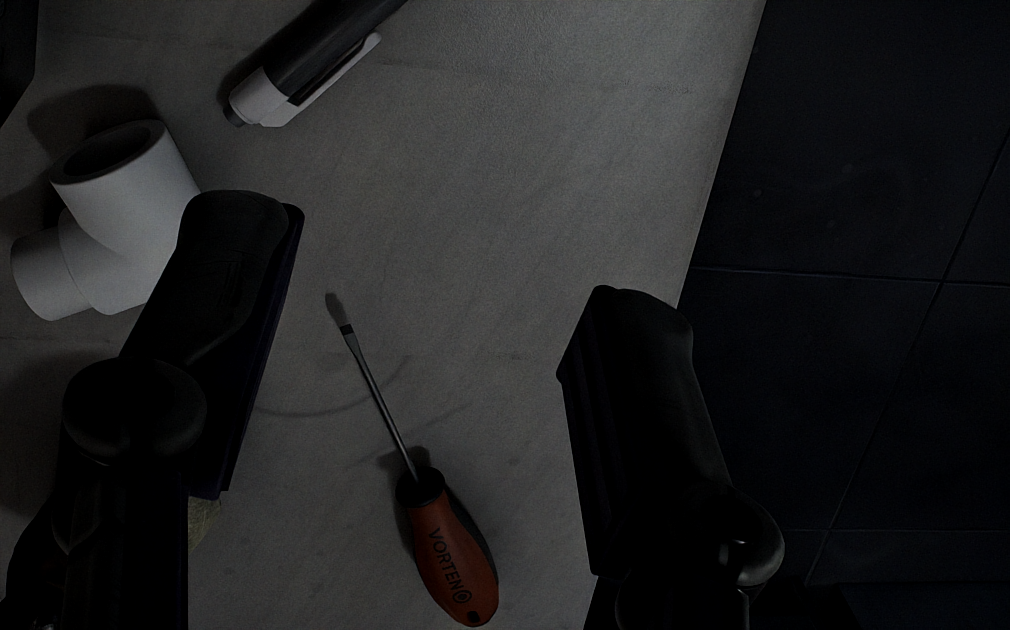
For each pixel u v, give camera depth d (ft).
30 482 1.140
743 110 3.759
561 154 1.013
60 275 0.902
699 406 0.377
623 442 0.354
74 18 0.873
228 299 0.335
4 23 0.753
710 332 4.311
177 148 0.908
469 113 0.975
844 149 3.915
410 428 1.178
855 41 3.673
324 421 1.154
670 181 1.049
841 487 4.963
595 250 1.082
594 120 0.998
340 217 1.015
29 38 0.846
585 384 0.403
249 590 1.284
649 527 0.344
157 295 0.333
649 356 0.387
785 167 3.920
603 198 1.048
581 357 0.416
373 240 1.035
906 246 4.215
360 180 0.997
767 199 3.988
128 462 0.274
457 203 1.026
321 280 1.052
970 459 4.990
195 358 0.311
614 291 0.424
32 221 0.969
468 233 1.047
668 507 0.331
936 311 4.434
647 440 0.350
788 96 3.755
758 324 4.326
